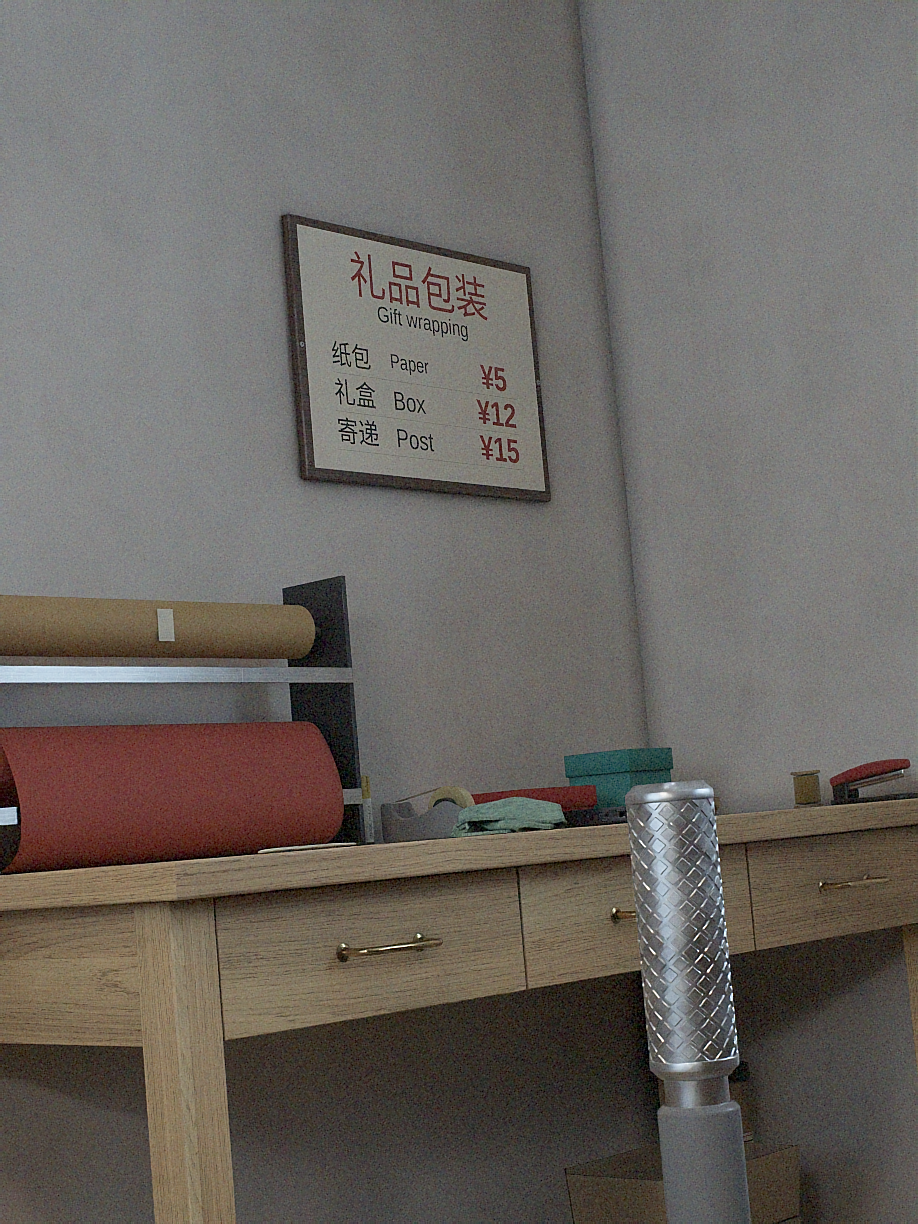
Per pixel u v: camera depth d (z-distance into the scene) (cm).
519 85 332.5
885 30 304.5
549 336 328.8
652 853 139.1
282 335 285.0
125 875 187.5
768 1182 272.0
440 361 305.9
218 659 268.0
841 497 308.0
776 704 315.3
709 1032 137.1
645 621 334.0
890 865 278.6
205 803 241.8
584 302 336.9
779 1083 312.9
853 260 307.5
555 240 333.6
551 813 260.4
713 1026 137.3
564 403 329.2
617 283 340.1
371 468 291.8
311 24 298.3
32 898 197.9
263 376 281.2
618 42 341.3
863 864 273.6
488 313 315.7
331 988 200.3
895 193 302.6
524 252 327.2
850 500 306.8
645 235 336.1
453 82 320.3
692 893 138.3
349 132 301.0
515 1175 295.2
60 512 252.6
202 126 279.4
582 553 327.0
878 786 302.0
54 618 233.5
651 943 138.8
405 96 311.4
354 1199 271.8
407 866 203.9
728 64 325.0
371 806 271.8
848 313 307.9
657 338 333.8
